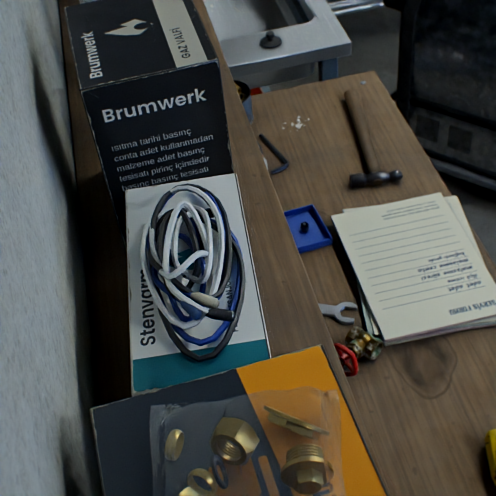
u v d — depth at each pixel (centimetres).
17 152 56.0
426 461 111.0
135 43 70.0
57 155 78.5
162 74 66.5
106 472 44.9
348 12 334.2
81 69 67.8
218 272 58.7
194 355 55.5
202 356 55.4
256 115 172.0
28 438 40.5
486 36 227.9
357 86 176.0
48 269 58.1
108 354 71.2
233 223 65.7
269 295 74.3
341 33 188.4
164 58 67.8
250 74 185.6
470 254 134.7
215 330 57.9
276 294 74.3
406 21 240.3
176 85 67.6
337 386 47.5
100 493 59.1
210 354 55.5
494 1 221.8
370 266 134.9
